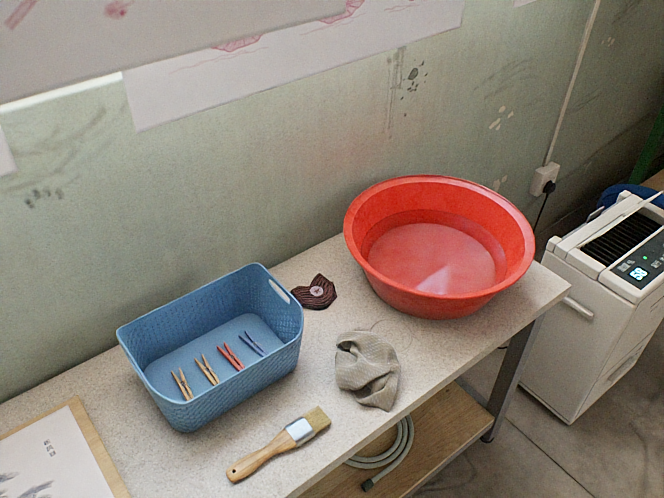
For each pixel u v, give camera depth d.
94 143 0.814
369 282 1.149
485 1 1.182
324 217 1.237
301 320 0.958
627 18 1.607
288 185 1.112
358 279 1.178
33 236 0.833
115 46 0.430
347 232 1.109
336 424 0.930
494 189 1.665
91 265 0.925
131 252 0.961
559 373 1.532
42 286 0.889
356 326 1.084
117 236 0.926
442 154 1.393
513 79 1.410
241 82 0.710
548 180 1.789
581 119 1.777
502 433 1.605
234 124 0.951
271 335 1.062
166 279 1.045
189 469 0.870
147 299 1.043
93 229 0.890
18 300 0.876
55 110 0.755
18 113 0.728
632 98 1.938
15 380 0.955
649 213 1.471
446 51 1.191
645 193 2.073
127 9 0.422
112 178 0.863
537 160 1.740
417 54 1.140
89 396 0.962
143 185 0.904
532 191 1.806
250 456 0.873
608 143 2.023
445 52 1.190
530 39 1.361
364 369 0.956
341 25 0.761
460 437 1.441
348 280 1.175
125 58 0.439
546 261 1.405
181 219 0.990
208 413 0.899
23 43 0.389
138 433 0.913
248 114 0.957
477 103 1.368
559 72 1.533
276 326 1.051
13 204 0.788
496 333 1.077
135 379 0.989
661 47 1.860
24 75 0.399
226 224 1.065
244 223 1.093
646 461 1.549
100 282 0.955
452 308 1.043
